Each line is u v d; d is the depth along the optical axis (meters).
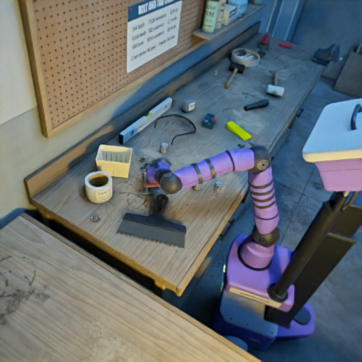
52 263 1.098
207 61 2.227
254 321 1.702
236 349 0.978
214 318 1.799
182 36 1.757
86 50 1.183
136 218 1.262
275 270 1.517
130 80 1.510
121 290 1.062
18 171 1.191
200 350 0.962
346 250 1.263
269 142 1.759
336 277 2.262
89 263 1.115
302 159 3.176
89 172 1.424
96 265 1.114
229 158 1.175
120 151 1.449
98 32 1.196
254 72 2.355
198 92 2.044
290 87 2.259
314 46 4.472
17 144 1.132
